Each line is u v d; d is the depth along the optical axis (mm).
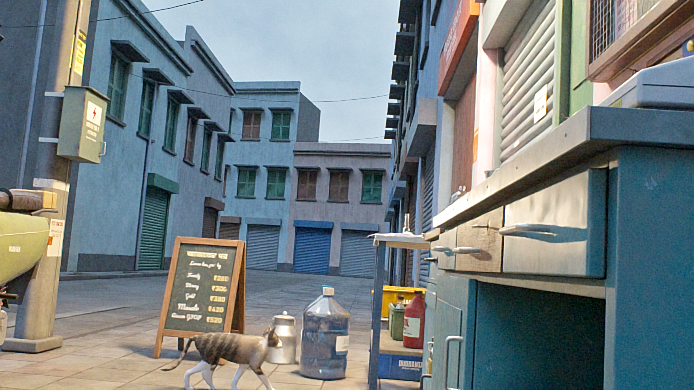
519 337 1141
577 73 2488
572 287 621
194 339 2830
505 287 1152
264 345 2854
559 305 1144
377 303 2541
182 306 3634
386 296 3470
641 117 516
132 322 5189
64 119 3546
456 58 5315
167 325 3607
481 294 1153
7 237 2426
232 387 2830
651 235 516
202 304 3624
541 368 1133
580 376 1128
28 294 3480
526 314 1145
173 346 4062
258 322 5954
